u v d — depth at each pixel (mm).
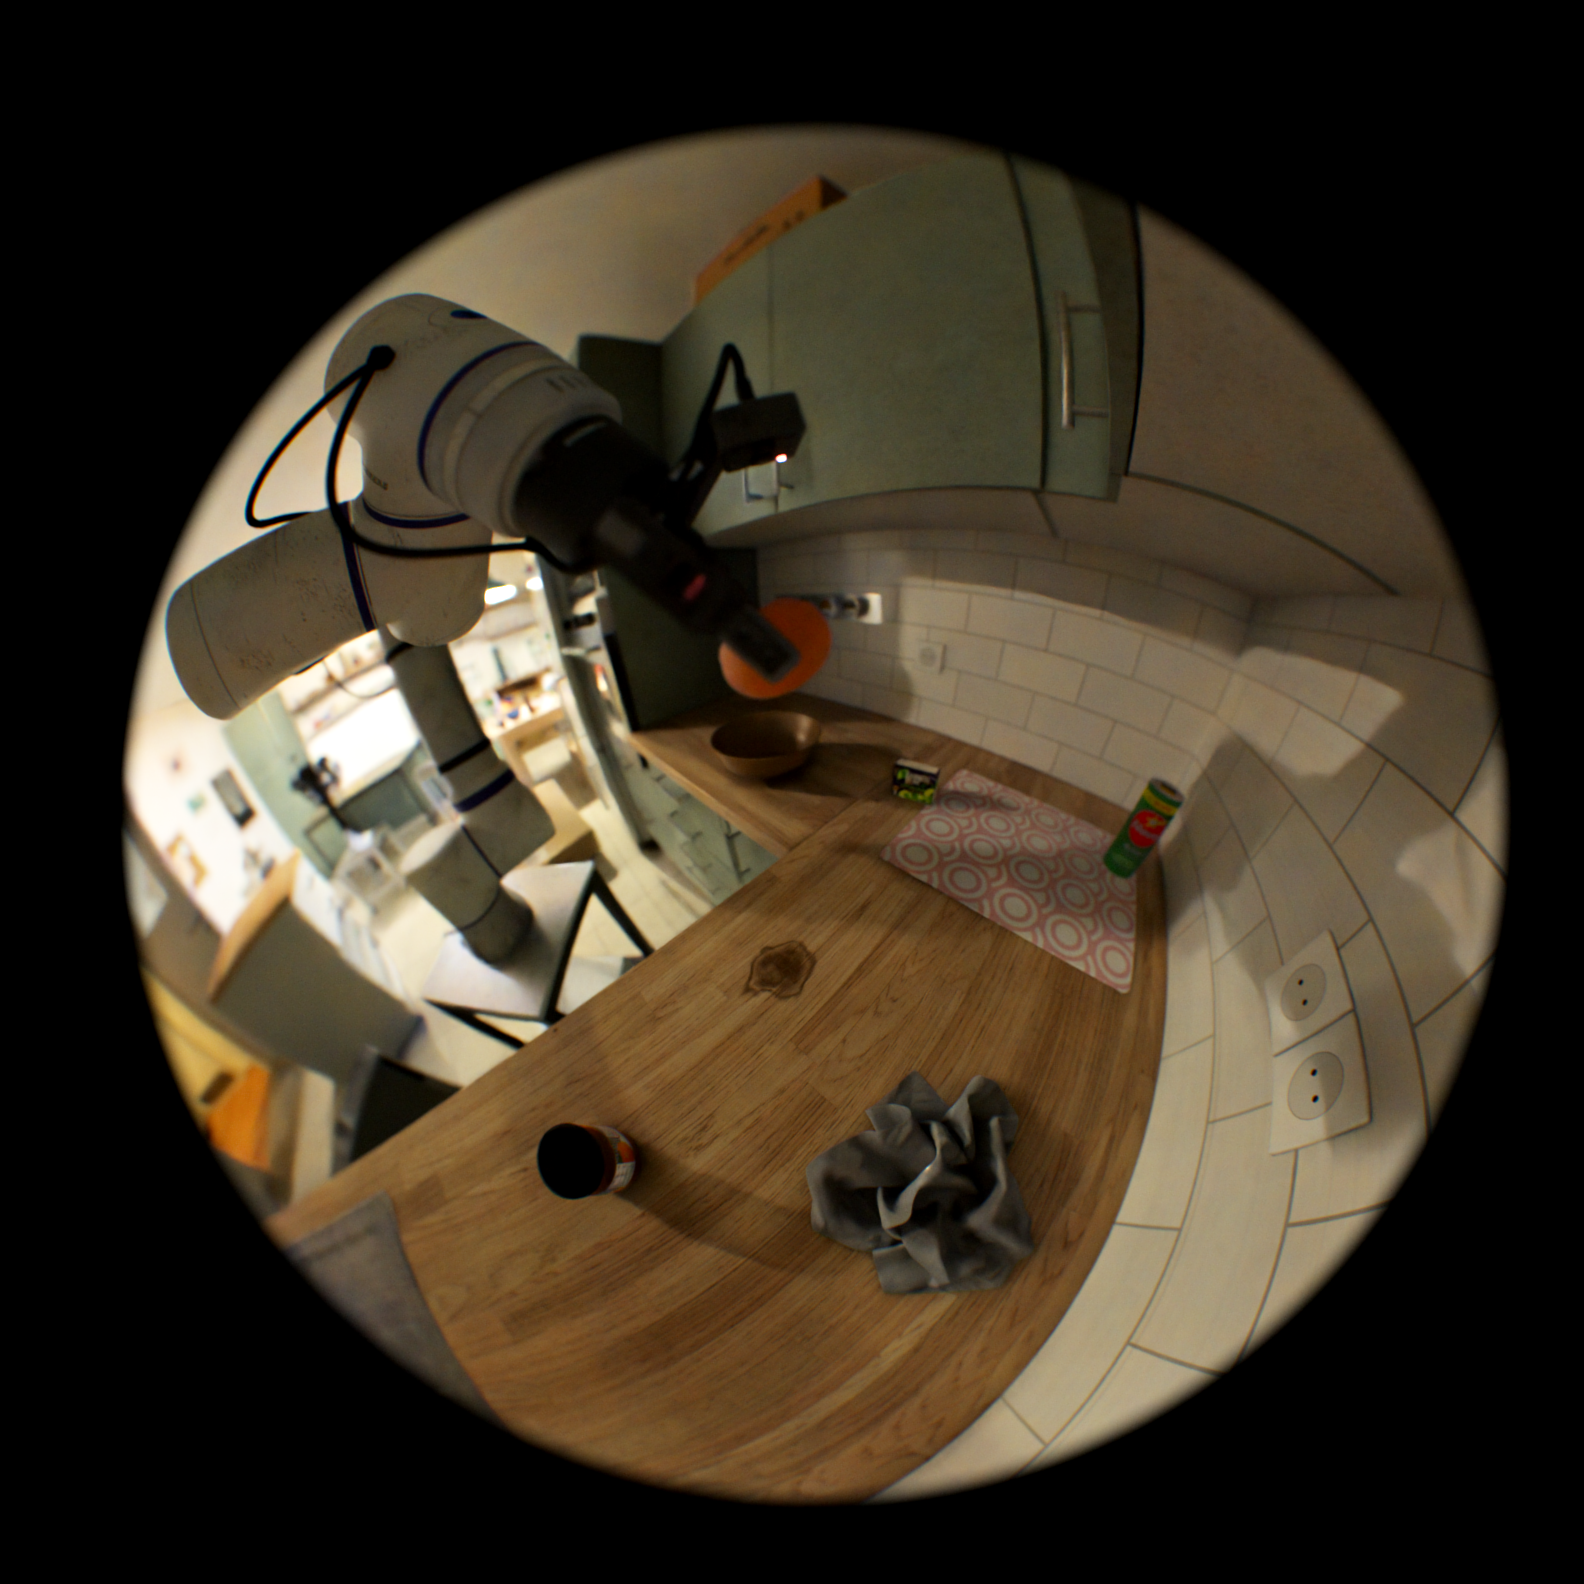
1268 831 177
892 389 241
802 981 351
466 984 437
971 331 125
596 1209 136
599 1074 247
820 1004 329
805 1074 268
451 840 409
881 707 969
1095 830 531
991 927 394
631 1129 208
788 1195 175
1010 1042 274
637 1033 290
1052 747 668
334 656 988
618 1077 248
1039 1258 92
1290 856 133
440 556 66
